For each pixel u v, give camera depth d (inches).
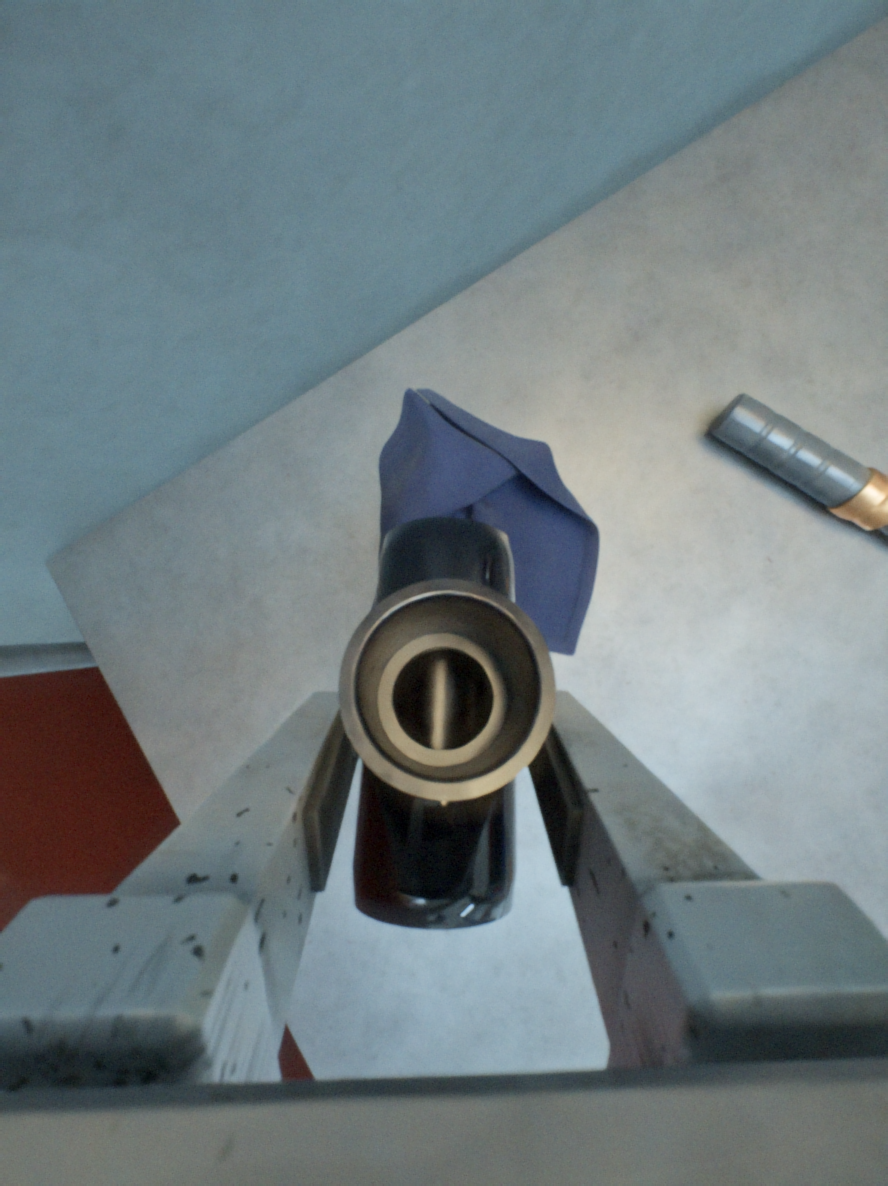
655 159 12.23
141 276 7.90
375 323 11.98
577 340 11.33
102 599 11.94
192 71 6.02
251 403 12.12
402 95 7.61
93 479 11.46
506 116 8.91
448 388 11.52
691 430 11.00
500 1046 10.59
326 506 11.60
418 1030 10.75
